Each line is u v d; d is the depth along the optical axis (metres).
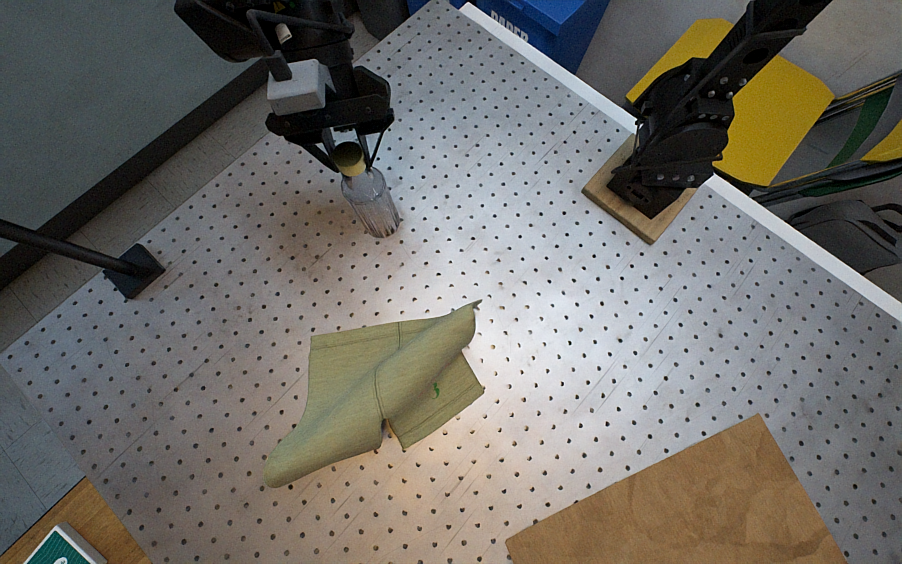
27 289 1.366
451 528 0.452
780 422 0.487
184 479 0.465
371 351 0.503
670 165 0.426
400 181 0.578
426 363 0.416
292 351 0.507
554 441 0.479
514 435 0.481
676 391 0.497
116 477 0.465
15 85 1.044
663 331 0.518
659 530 0.452
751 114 0.916
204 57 1.368
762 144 0.889
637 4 1.148
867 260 1.085
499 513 0.457
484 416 0.498
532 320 0.521
